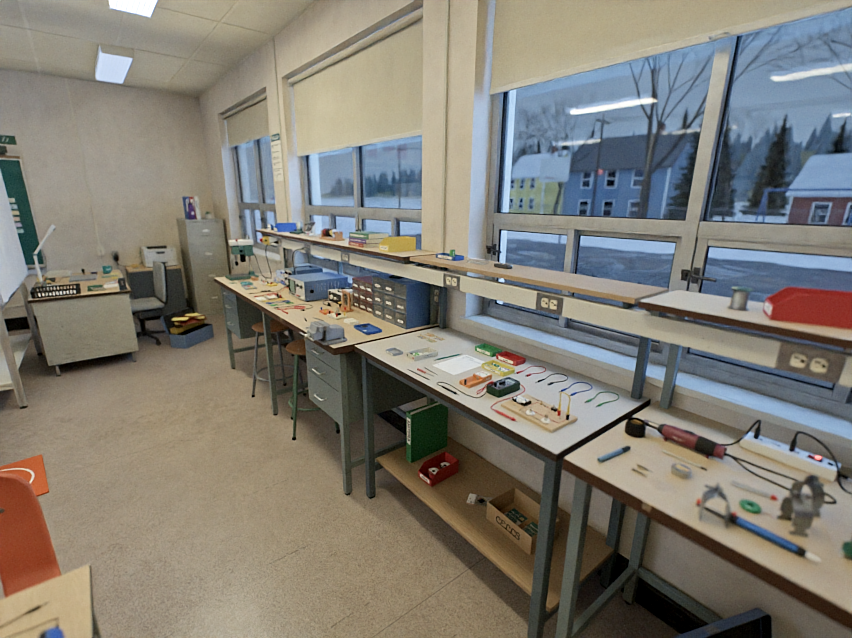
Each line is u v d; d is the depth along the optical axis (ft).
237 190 18.476
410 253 7.757
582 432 4.438
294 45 11.121
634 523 5.699
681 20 4.585
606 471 3.801
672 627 5.456
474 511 6.454
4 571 4.212
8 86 15.584
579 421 4.659
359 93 9.642
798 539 3.055
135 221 18.854
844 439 3.838
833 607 2.578
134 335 13.809
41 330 12.341
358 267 11.242
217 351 15.104
